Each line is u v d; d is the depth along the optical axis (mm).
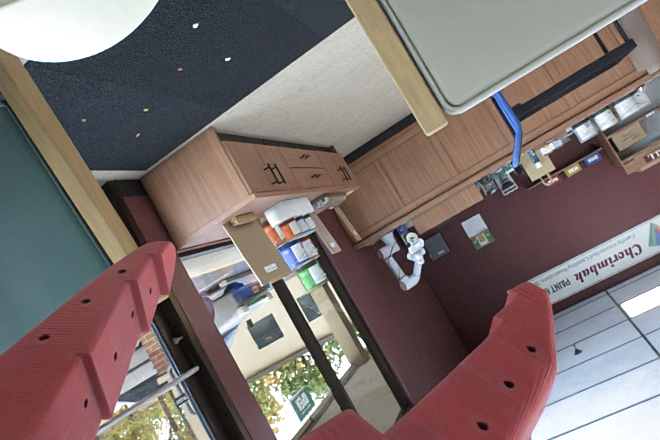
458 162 5287
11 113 724
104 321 93
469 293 7510
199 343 2728
